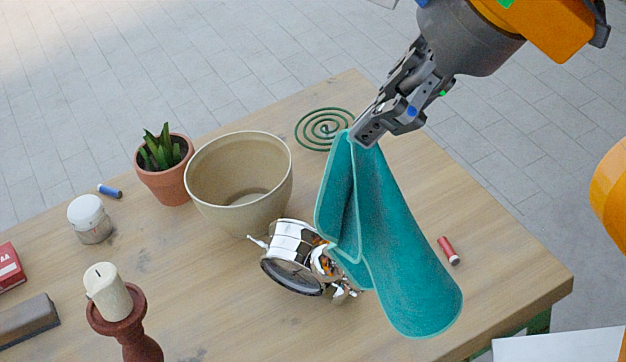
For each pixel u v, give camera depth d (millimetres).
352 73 1524
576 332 1064
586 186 2259
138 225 1322
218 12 3260
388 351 1075
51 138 2838
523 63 2721
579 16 492
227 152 1296
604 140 2394
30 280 1269
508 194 2301
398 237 736
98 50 3211
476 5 547
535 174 2340
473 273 1146
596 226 2148
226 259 1239
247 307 1166
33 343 1172
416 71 594
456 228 1212
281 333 1124
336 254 814
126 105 2901
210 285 1207
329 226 691
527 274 1128
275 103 1495
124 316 889
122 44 3210
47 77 3137
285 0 3243
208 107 2811
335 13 3114
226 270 1223
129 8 3416
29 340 1178
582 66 2664
